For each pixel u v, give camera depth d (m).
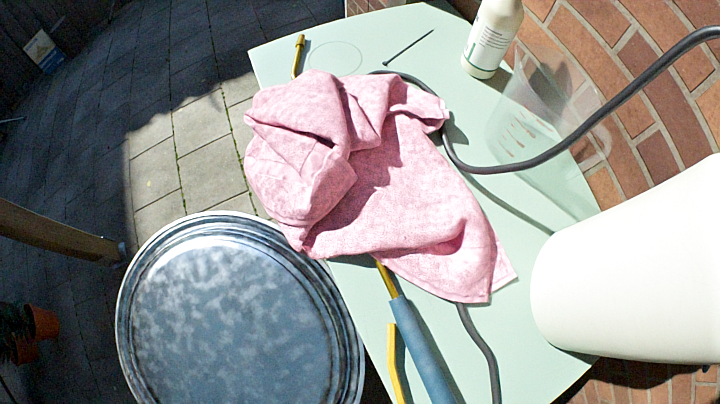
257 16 1.472
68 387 0.765
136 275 0.381
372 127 0.352
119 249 1.026
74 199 1.114
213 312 0.360
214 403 0.314
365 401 0.859
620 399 0.323
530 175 0.370
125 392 0.814
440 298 0.322
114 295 0.963
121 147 1.203
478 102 0.409
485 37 0.344
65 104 1.364
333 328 0.358
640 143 0.248
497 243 0.337
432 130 0.372
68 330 0.880
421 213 0.330
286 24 1.431
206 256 0.385
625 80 0.235
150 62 1.399
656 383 0.228
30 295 0.917
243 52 1.365
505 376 0.285
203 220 0.409
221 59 1.357
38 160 1.217
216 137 1.197
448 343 0.304
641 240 0.147
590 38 0.259
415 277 0.319
